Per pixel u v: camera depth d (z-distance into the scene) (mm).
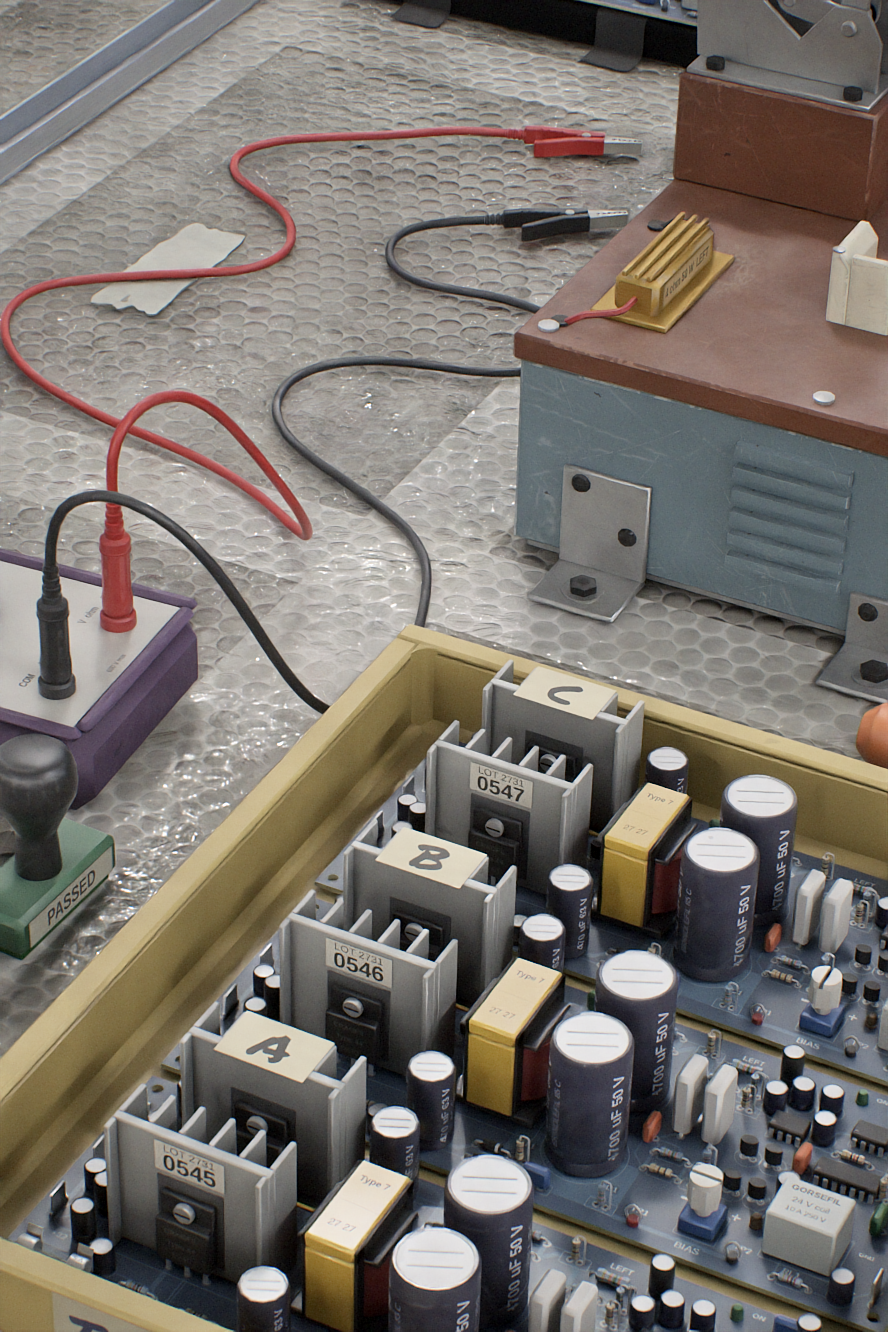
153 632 992
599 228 1296
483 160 1355
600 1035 817
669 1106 854
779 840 900
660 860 898
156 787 984
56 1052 833
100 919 930
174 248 1275
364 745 967
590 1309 768
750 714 1024
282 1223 785
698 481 1047
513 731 949
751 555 1052
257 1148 780
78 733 945
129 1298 754
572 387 1051
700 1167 810
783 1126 843
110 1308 752
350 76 1423
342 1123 803
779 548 1041
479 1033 831
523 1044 831
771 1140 844
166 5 1441
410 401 1184
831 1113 842
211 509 1118
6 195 1317
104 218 1302
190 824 969
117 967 855
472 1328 755
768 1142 844
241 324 1230
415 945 842
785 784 908
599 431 1055
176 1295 793
